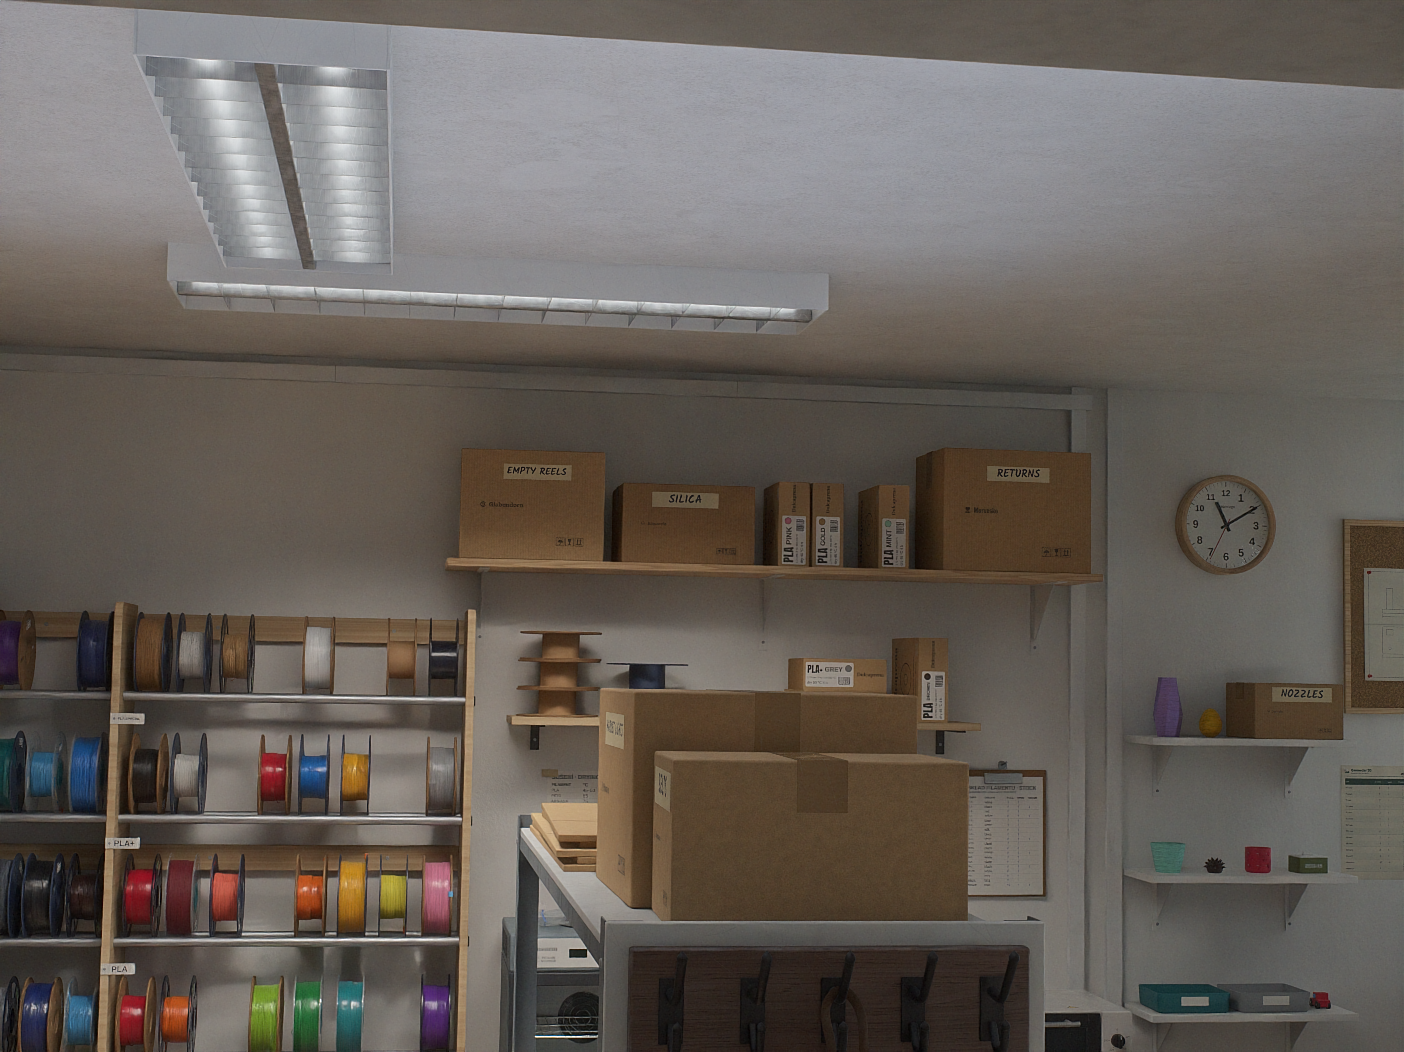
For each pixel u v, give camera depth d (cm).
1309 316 413.4
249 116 253.9
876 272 376.0
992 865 505.6
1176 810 515.2
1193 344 450.1
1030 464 489.4
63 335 464.6
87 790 453.5
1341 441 529.1
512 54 246.8
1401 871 523.0
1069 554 489.6
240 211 304.7
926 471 499.4
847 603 506.2
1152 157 290.1
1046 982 506.9
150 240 358.8
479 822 488.7
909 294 397.1
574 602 496.0
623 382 499.1
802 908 184.1
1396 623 526.8
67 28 239.7
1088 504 491.4
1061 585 513.8
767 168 300.2
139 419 483.5
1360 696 524.0
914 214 328.4
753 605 502.6
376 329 448.9
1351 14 24.2
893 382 512.1
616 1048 173.9
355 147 273.1
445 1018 462.5
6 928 451.4
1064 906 509.0
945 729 483.6
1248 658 521.0
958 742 507.9
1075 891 507.4
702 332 445.4
